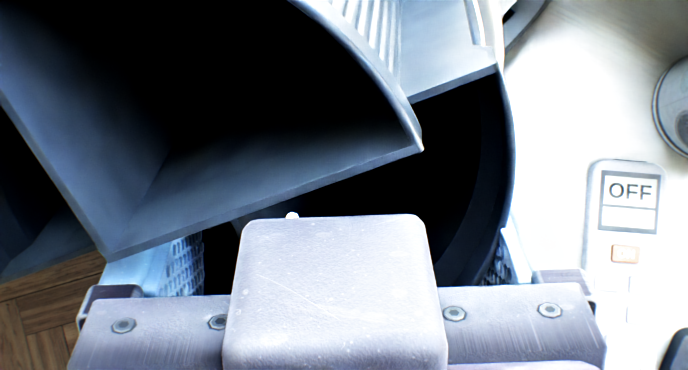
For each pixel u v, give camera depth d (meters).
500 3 0.562
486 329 0.146
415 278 0.124
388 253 0.130
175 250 0.188
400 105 0.150
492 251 0.192
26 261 0.238
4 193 0.240
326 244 0.132
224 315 0.151
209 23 0.262
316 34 0.247
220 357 0.142
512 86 0.605
